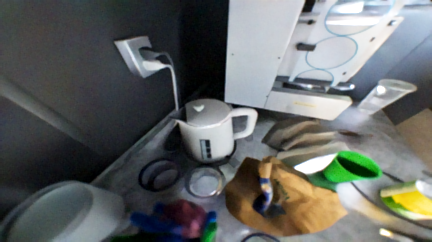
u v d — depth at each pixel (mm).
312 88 510
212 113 321
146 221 170
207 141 337
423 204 279
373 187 373
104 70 339
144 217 168
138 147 471
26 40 222
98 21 298
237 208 310
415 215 303
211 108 335
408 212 308
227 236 300
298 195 350
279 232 279
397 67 578
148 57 365
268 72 461
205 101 363
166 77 549
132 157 461
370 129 539
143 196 366
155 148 488
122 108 416
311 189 338
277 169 386
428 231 300
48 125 277
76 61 286
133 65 374
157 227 160
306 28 369
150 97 505
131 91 425
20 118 242
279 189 369
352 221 317
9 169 249
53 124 282
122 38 346
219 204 348
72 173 346
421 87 603
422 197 279
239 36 406
